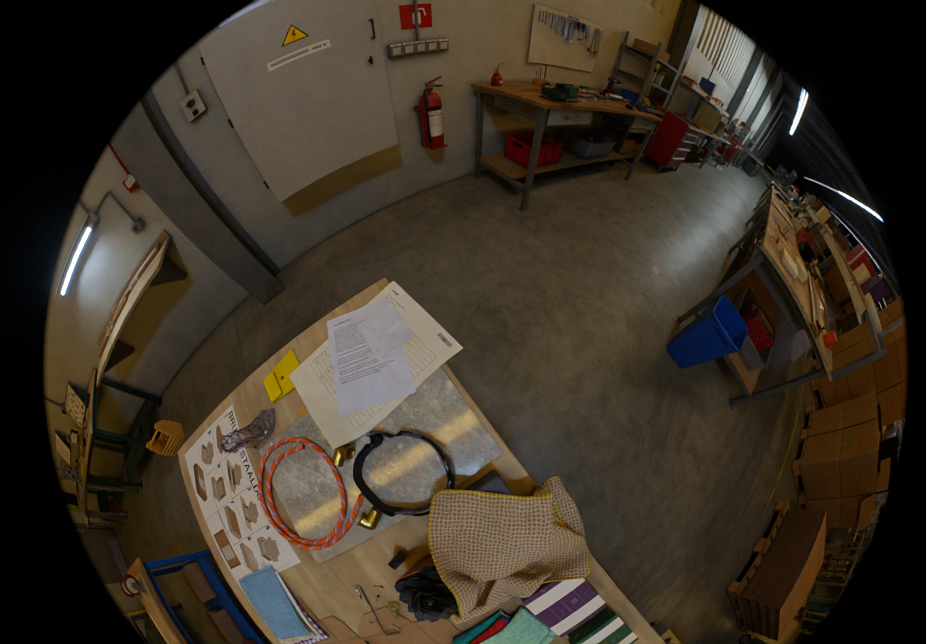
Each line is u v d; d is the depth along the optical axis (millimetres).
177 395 1198
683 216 1925
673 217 1888
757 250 750
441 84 968
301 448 373
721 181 2716
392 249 1578
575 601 278
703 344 1077
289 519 341
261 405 405
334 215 1494
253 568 290
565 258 1581
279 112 514
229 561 282
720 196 2375
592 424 1245
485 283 1494
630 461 1181
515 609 306
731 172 3314
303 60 330
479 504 299
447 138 1432
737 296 1333
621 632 244
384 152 1285
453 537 285
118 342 541
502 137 1644
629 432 1231
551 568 314
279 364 430
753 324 1016
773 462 1110
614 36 622
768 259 633
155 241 532
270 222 1171
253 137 532
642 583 937
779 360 1419
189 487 325
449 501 305
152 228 464
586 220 1730
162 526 776
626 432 1231
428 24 472
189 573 507
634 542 1032
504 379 1312
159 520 787
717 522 1018
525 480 382
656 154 2041
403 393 417
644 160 2340
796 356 1456
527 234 1641
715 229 1945
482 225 1658
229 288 1277
